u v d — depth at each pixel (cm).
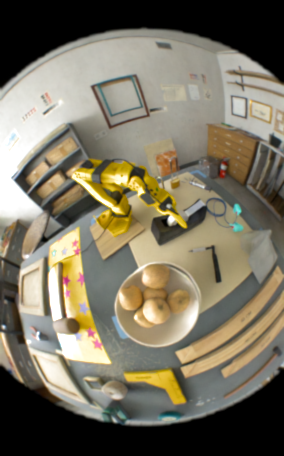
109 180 21.8
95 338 21.0
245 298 18.0
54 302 29.6
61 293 28.5
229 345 11.5
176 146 155.9
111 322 23.9
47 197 119.4
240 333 12.9
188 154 175.0
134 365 14.8
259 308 13.5
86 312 26.4
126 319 17.4
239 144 99.5
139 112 97.4
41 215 106.5
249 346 8.6
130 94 72.5
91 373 11.9
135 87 62.4
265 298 14.0
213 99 84.1
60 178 115.3
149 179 23.8
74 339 20.6
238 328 13.3
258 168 101.8
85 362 15.0
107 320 24.4
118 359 16.4
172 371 11.5
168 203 25.2
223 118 117.7
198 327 18.5
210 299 21.6
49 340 19.2
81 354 16.9
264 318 10.9
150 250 33.3
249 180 123.9
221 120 121.8
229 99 71.9
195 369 9.9
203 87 65.3
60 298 26.9
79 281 32.9
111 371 13.3
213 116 114.9
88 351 18.0
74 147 98.6
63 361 13.5
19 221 124.6
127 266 32.5
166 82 62.2
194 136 146.7
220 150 142.7
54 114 55.9
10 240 91.7
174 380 8.9
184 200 40.0
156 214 39.8
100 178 20.8
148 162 165.3
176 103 93.4
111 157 137.4
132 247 35.4
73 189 134.9
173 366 12.9
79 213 184.0
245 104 54.2
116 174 20.3
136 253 33.9
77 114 71.6
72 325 20.8
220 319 17.8
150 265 18.7
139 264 31.9
